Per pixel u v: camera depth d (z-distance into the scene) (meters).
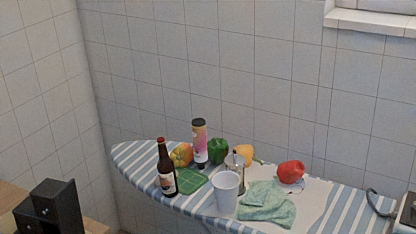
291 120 1.686
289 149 1.753
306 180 1.615
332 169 1.690
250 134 1.821
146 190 1.616
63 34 1.978
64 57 2.012
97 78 2.159
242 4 1.570
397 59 1.379
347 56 1.458
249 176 1.651
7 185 1.799
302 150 1.722
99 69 2.121
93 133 2.290
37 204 1.423
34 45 1.857
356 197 1.525
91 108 2.237
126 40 1.942
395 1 1.408
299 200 1.524
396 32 1.337
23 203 1.513
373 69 1.432
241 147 1.654
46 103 1.980
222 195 1.421
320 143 1.665
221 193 1.417
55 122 2.050
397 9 1.415
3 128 1.814
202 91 1.849
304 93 1.604
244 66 1.685
